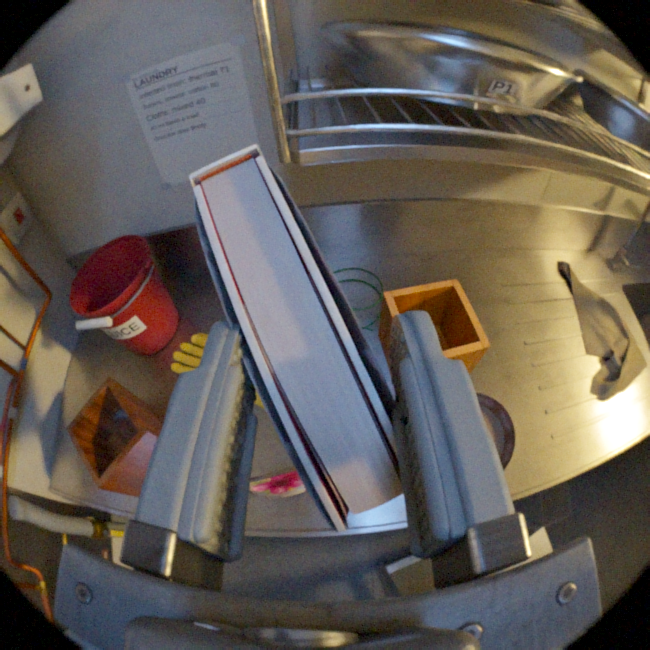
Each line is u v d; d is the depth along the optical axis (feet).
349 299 2.297
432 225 2.255
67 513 1.642
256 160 0.315
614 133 0.866
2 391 1.330
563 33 0.821
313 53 1.228
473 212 2.139
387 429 0.313
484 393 1.729
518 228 2.257
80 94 1.100
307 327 0.322
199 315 2.328
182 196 1.939
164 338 2.142
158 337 2.078
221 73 1.265
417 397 0.237
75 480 1.609
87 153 1.471
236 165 0.324
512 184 1.942
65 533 1.396
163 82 1.230
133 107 1.312
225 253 0.321
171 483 0.180
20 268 1.615
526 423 1.671
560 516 3.318
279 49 1.193
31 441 1.527
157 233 2.130
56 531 1.281
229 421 0.236
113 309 1.624
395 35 0.611
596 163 0.928
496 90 0.694
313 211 2.115
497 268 2.364
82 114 1.222
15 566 0.723
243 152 0.315
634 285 2.209
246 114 1.509
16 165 1.288
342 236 2.326
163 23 0.912
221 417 0.232
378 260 2.483
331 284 0.362
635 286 2.223
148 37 0.958
